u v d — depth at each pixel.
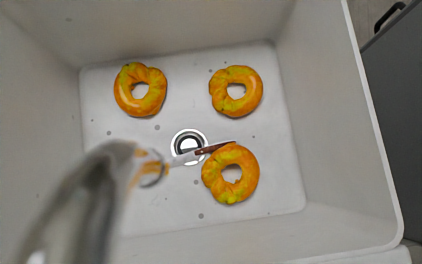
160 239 0.611
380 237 0.401
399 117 0.764
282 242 0.459
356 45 0.427
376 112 0.861
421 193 0.725
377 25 0.934
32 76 0.554
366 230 0.437
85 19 0.581
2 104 0.464
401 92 0.743
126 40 0.671
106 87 0.743
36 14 0.547
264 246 0.452
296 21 0.606
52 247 0.064
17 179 0.471
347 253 0.376
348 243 0.407
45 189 0.538
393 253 0.376
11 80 0.494
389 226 0.397
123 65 0.715
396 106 0.769
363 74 0.419
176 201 0.691
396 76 0.752
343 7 0.438
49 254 0.063
